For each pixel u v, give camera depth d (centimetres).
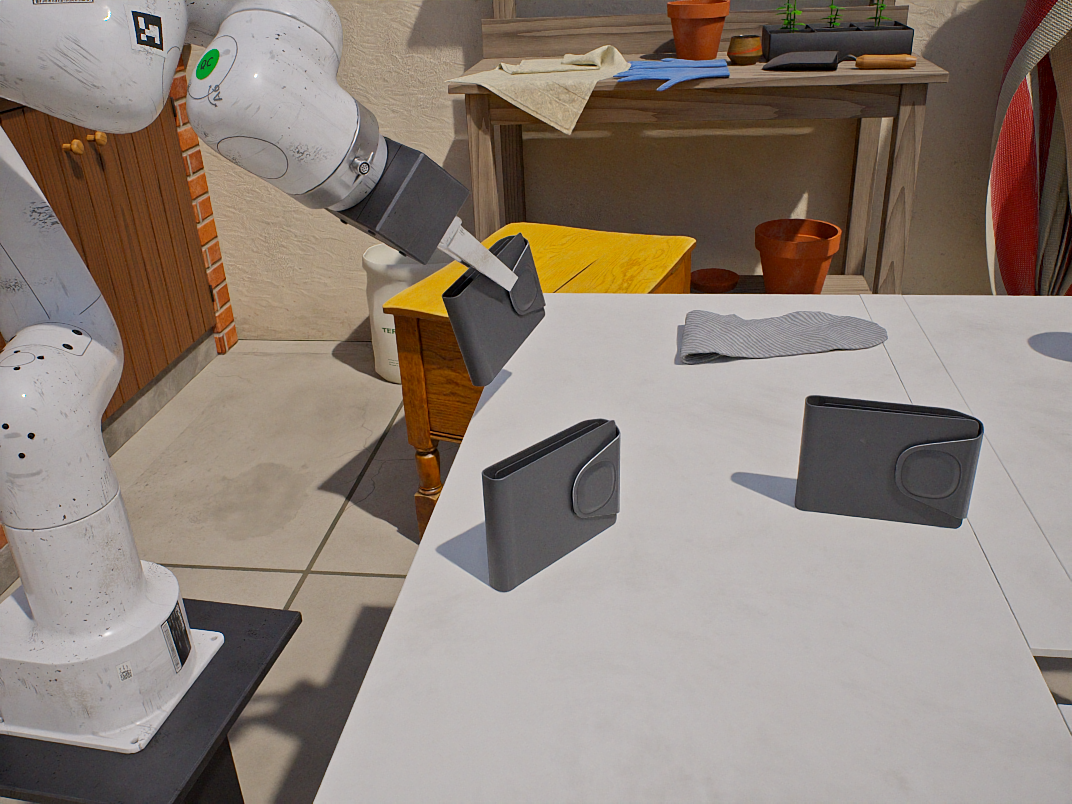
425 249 65.2
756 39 203.8
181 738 70.7
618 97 199.0
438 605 60.2
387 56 247.3
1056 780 46.2
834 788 46.4
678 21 212.9
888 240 203.9
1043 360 88.5
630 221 258.4
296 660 160.7
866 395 83.7
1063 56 215.5
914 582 60.3
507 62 227.7
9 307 71.0
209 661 78.0
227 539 193.9
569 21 229.8
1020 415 79.2
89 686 68.7
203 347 271.0
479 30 241.5
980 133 236.9
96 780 67.5
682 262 185.3
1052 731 49.0
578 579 62.0
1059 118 224.0
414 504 202.8
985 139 237.3
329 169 60.1
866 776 46.9
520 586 61.6
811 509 67.7
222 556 188.7
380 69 249.0
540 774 47.9
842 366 89.2
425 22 242.3
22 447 62.0
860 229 243.3
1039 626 56.1
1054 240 232.1
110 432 226.6
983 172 240.9
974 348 91.5
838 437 64.7
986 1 223.8
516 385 88.5
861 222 242.5
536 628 57.9
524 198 254.6
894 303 102.8
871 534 65.1
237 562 186.6
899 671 53.3
